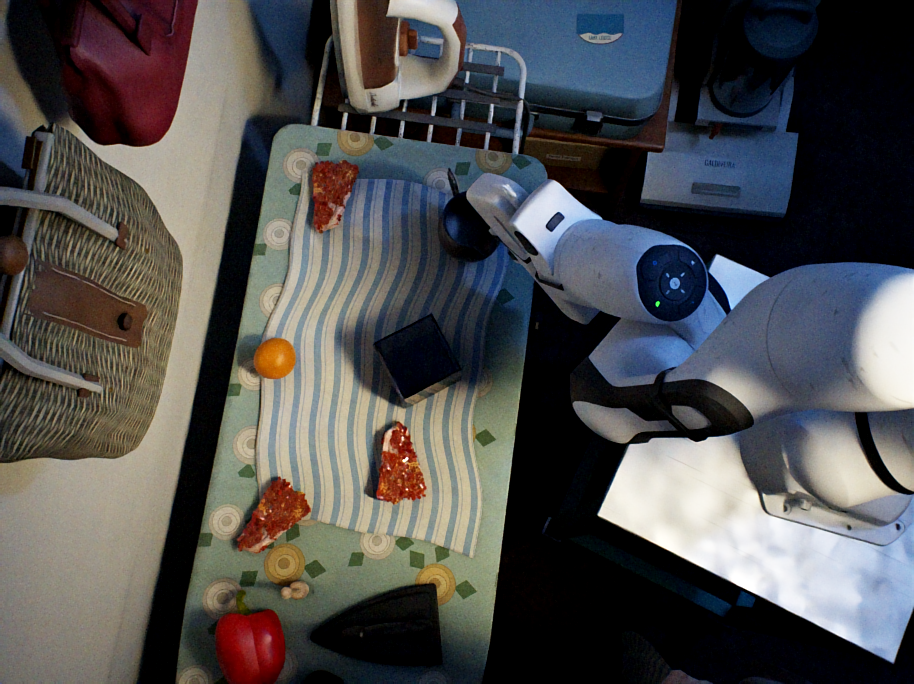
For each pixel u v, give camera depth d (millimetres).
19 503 897
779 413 851
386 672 1248
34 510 930
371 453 1297
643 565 1956
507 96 1408
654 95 1704
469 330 1328
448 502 1286
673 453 1359
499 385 1317
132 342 793
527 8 1722
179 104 1168
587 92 1700
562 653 2122
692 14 2331
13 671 945
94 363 758
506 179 1109
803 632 1547
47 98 847
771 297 809
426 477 1291
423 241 1352
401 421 1305
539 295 2268
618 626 2133
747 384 836
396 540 1278
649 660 1371
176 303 863
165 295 822
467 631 1258
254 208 1578
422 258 1347
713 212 2270
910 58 2382
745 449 1349
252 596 1264
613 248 980
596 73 1701
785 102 2232
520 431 2209
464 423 1304
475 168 1374
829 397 765
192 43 1190
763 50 1889
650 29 1716
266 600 1263
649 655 1385
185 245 1254
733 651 2127
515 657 2119
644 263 950
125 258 771
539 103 1754
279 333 1325
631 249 964
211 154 1315
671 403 901
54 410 722
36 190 714
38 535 947
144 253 785
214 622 1258
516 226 1050
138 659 1316
